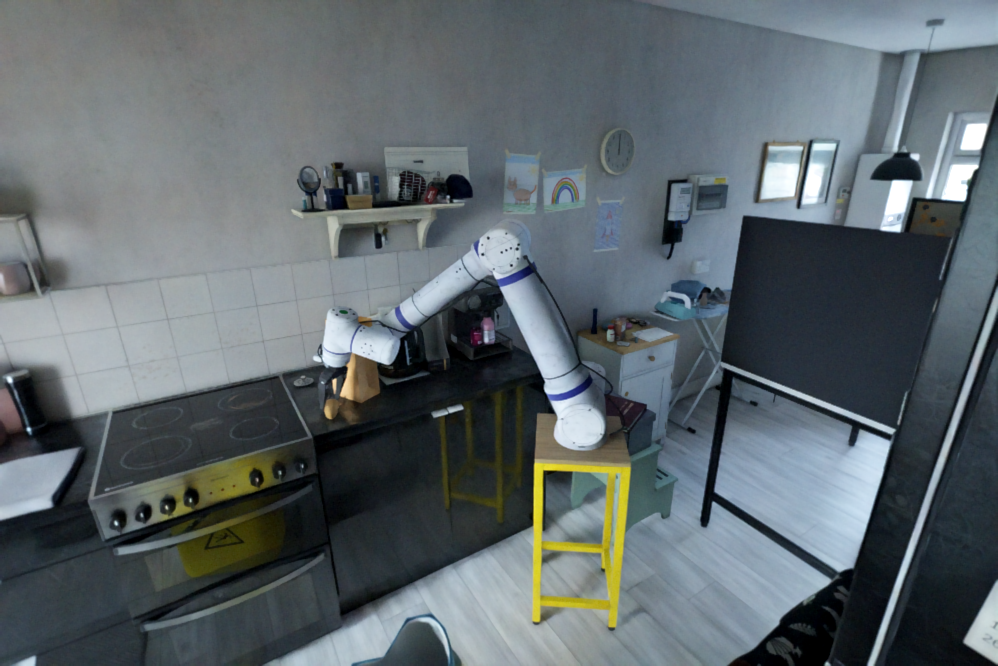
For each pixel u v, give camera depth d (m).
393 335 1.756
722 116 3.228
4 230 1.590
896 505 0.680
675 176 3.155
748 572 2.279
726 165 3.389
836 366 1.825
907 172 3.250
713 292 3.455
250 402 1.905
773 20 3.030
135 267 1.799
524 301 1.500
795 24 3.131
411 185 2.096
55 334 1.726
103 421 1.808
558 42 2.447
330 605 1.901
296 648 1.910
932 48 3.916
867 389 1.749
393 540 2.036
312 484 1.703
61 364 1.759
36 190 1.603
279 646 1.832
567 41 2.471
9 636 1.410
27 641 1.437
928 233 2.725
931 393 0.622
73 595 1.467
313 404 1.917
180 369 1.965
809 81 3.615
